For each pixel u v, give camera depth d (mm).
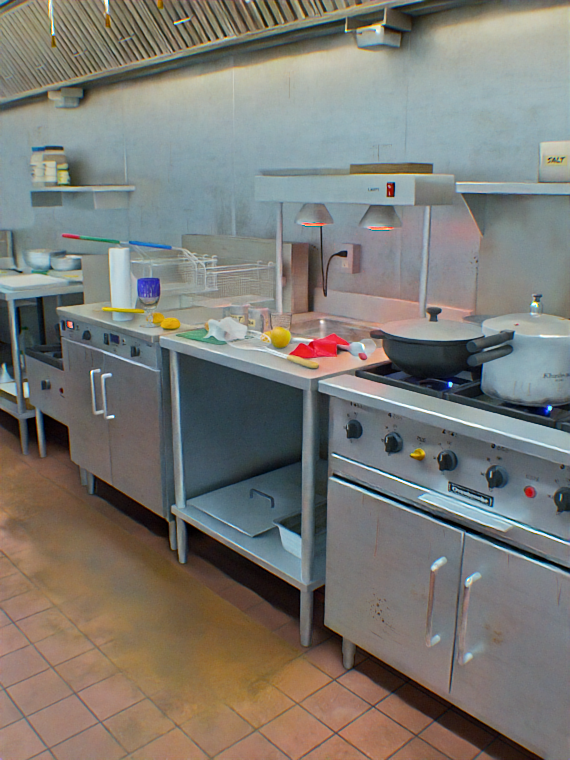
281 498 2677
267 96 2996
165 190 3696
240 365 2152
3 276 4172
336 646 2204
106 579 2577
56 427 4231
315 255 2948
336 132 2742
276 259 2739
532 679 1524
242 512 2560
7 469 3590
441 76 2348
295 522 2371
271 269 2894
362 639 1924
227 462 2851
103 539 2874
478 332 1805
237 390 2811
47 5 3548
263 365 2070
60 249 4647
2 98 4757
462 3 2198
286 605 2422
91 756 1754
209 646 2199
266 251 2973
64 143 4463
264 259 2992
